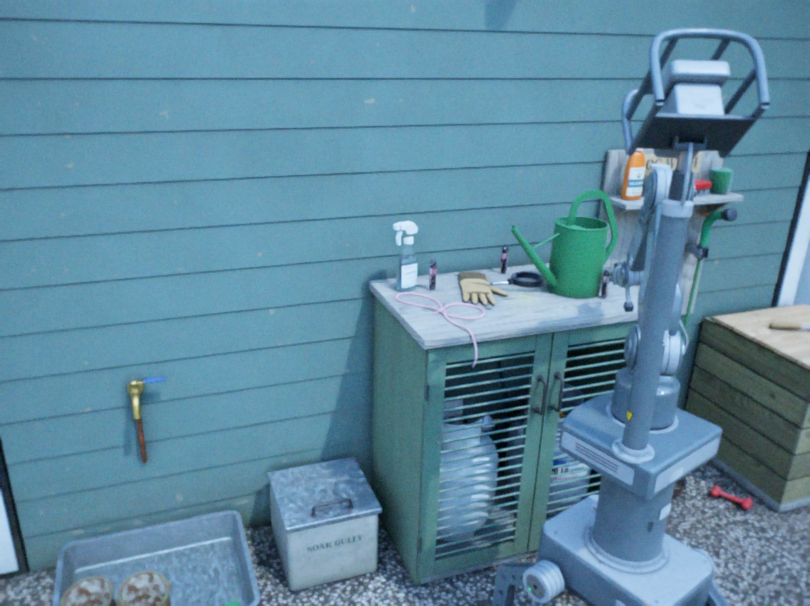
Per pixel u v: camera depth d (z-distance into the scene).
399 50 2.086
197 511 2.423
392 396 2.279
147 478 2.307
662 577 1.704
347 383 2.446
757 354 2.676
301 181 2.128
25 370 2.044
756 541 2.520
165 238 2.048
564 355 2.110
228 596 2.166
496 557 2.327
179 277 2.105
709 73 1.228
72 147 1.876
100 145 1.898
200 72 1.916
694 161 2.592
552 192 2.452
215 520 2.380
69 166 1.889
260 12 1.915
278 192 2.115
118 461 2.251
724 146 1.290
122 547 2.288
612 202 2.467
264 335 2.268
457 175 2.303
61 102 1.828
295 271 2.227
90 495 2.261
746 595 2.277
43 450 2.150
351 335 2.379
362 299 2.347
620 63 2.360
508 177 2.371
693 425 1.642
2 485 2.145
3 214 1.876
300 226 2.179
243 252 2.143
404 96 2.143
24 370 2.043
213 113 1.967
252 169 2.061
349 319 2.356
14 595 2.196
